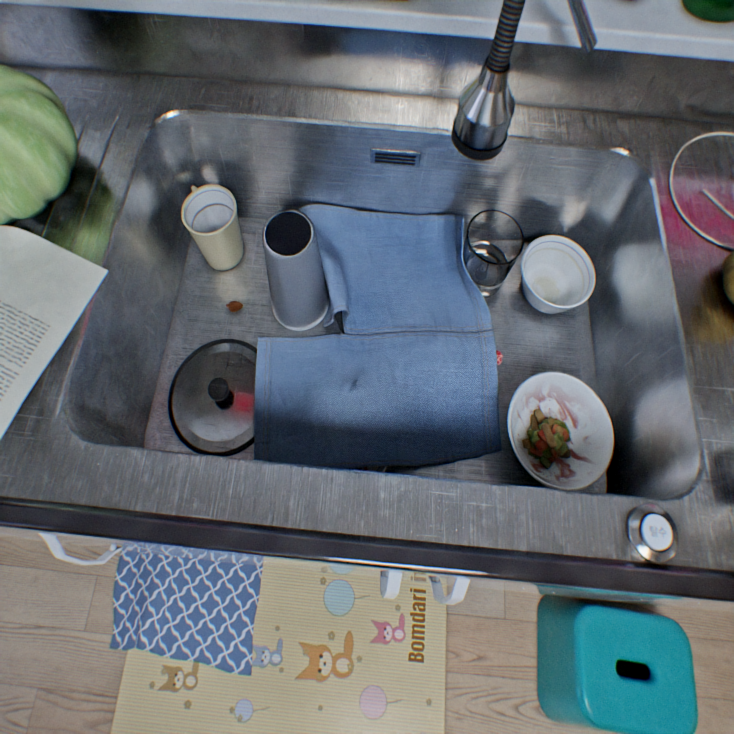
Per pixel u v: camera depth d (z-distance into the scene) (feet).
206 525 1.464
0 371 1.643
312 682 3.695
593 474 2.007
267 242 1.986
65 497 1.505
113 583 3.963
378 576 3.207
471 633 3.866
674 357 1.762
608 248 2.316
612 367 2.196
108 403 1.897
